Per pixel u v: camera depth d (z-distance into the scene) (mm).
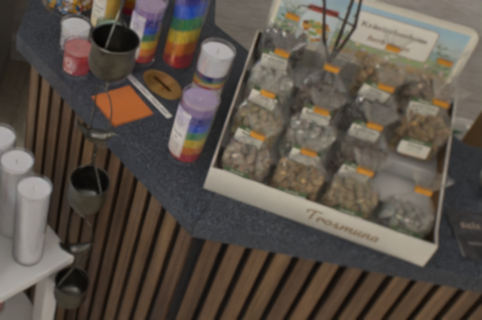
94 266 1557
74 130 1420
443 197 1239
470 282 1133
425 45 1231
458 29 1200
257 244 1142
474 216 1211
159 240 1295
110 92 1321
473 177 1287
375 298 1256
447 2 2507
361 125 1192
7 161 1337
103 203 1222
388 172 1221
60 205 1612
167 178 1184
